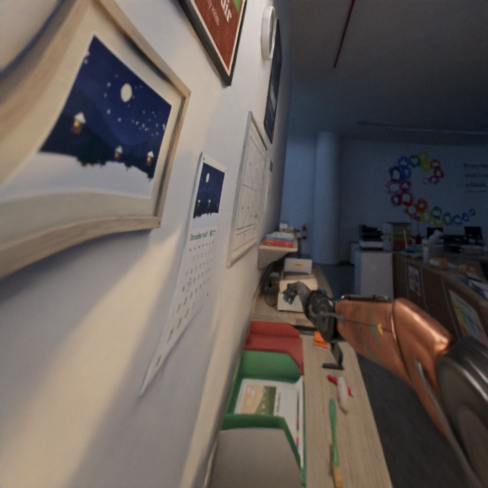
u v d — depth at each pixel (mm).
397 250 5379
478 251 6152
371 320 512
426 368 437
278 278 2856
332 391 1387
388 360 481
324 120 8872
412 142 10608
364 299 555
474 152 10635
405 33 4362
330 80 6121
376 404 3025
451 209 9665
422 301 3892
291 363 1406
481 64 5046
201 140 759
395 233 5541
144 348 533
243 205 1375
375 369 3332
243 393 1335
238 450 1158
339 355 634
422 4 3745
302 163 10403
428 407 440
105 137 355
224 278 1060
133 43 409
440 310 3474
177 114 582
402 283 4600
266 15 1623
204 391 980
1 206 251
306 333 1815
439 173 10280
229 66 951
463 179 10161
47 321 335
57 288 328
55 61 261
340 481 1171
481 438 389
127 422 556
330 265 8122
